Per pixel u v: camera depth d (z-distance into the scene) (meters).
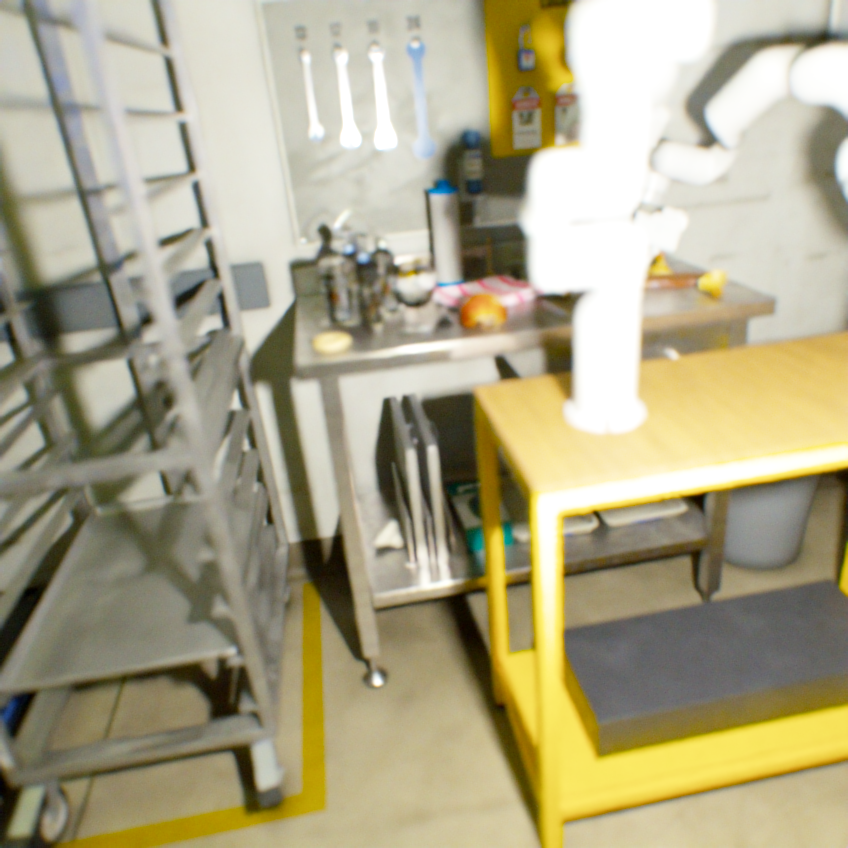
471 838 1.339
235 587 1.243
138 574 1.605
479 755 1.505
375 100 1.638
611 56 0.859
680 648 1.404
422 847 1.332
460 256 1.724
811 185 1.916
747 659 1.362
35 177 1.603
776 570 1.967
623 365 1.059
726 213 1.909
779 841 1.281
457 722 1.590
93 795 1.502
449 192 1.641
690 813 1.345
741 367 1.265
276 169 1.679
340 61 1.580
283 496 2.044
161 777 1.528
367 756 1.529
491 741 1.535
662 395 1.186
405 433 1.634
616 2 0.866
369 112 1.646
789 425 1.046
